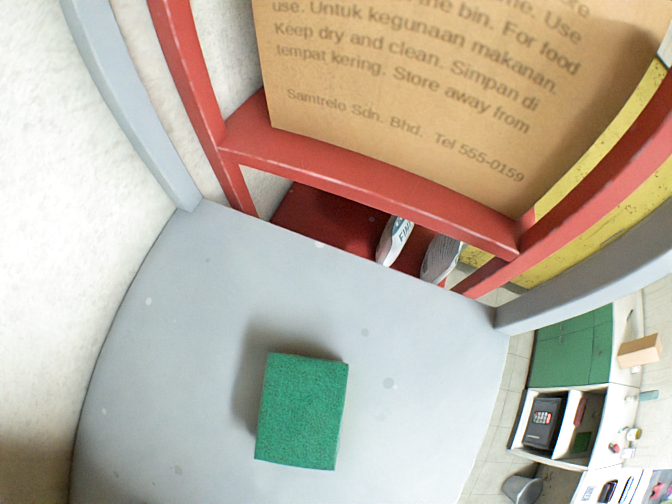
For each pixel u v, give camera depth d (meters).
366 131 0.263
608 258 0.114
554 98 0.135
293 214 0.631
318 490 0.176
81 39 0.079
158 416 0.194
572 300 0.143
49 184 0.121
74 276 0.171
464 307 0.261
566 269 1.467
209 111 0.254
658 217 0.069
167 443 0.182
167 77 0.200
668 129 0.054
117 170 0.193
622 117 0.520
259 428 0.176
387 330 0.250
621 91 0.087
